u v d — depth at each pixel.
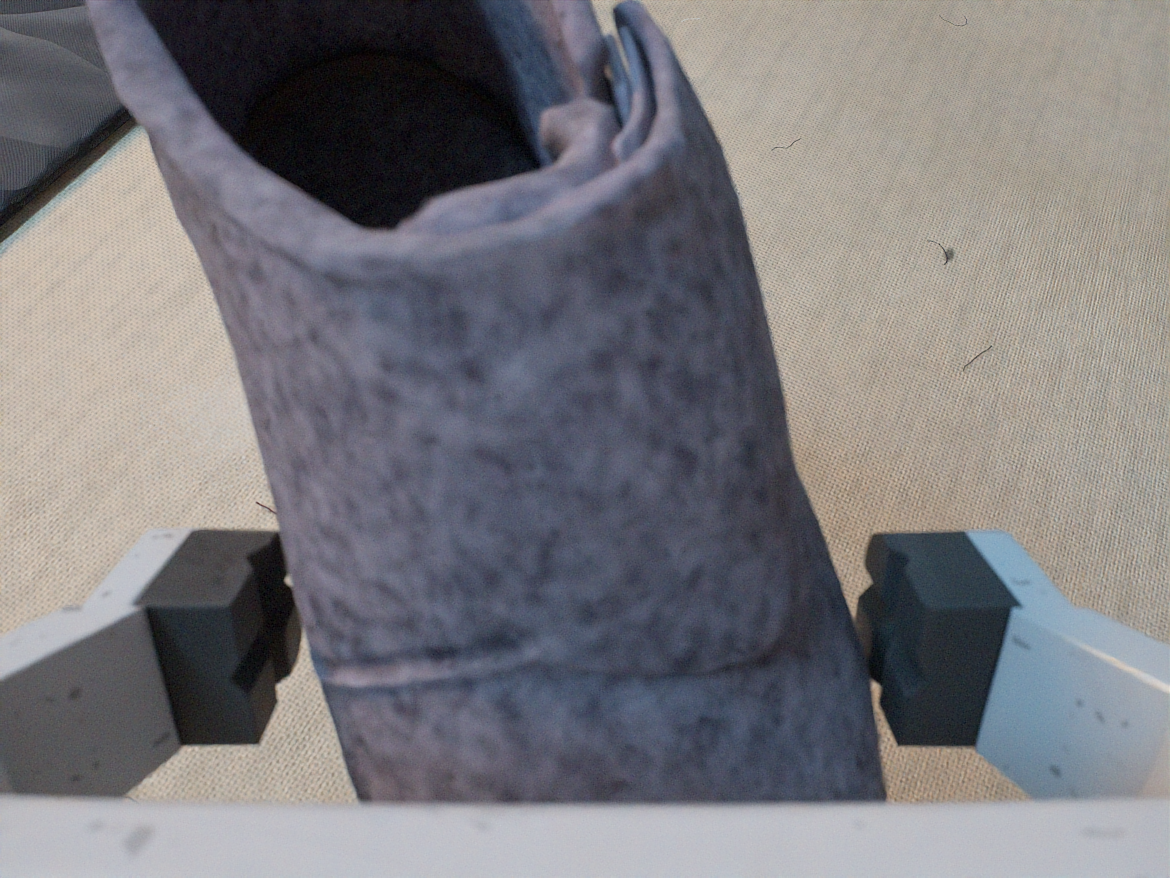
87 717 0.078
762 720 0.079
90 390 0.270
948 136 0.353
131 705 0.082
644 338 0.063
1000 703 0.085
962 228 0.329
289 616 0.098
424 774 0.079
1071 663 0.077
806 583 0.079
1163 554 0.269
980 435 0.285
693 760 0.077
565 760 0.076
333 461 0.073
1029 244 0.327
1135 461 0.284
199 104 0.071
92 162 0.314
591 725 0.076
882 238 0.323
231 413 0.269
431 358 0.062
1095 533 0.271
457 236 0.058
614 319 0.061
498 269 0.058
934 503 0.272
